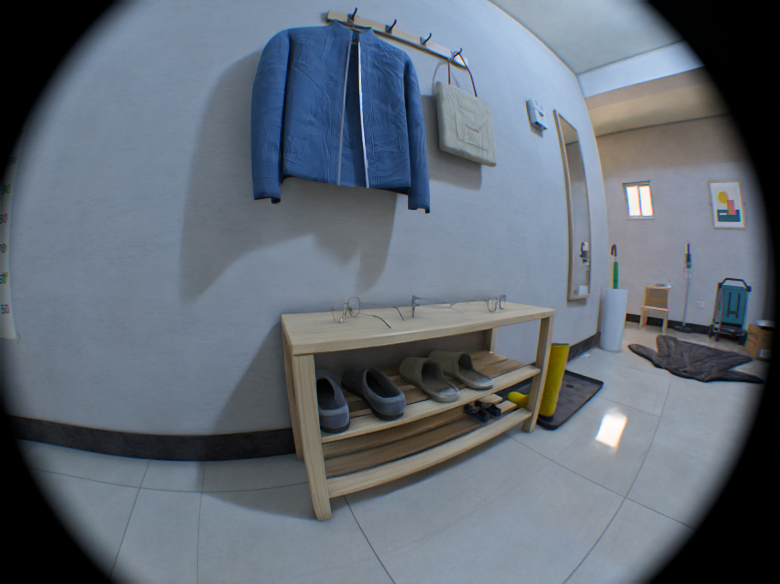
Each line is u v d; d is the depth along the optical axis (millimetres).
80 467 298
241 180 596
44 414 292
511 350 1115
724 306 1009
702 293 1393
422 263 855
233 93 539
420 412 554
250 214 618
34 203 262
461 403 600
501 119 985
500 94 980
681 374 806
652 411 652
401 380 732
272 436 679
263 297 655
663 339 1445
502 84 987
